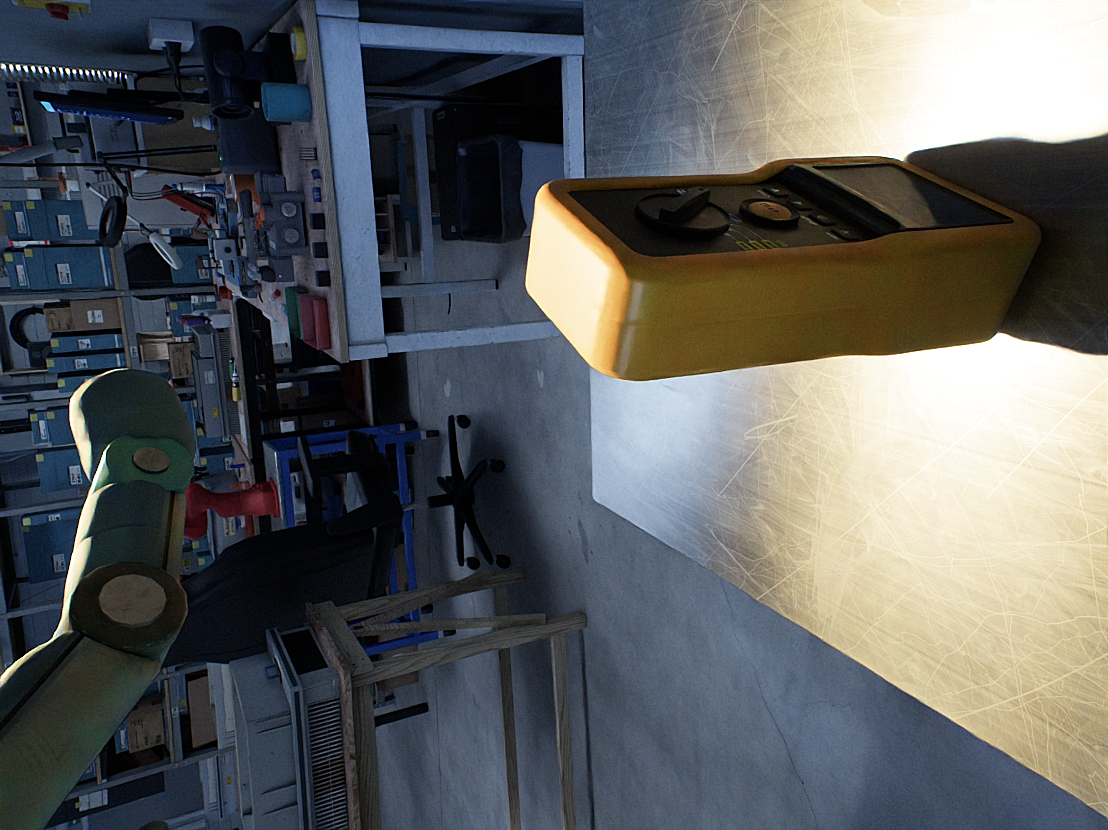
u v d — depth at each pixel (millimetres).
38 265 4576
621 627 2812
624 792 2932
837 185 423
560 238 379
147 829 61
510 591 3675
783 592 617
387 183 4595
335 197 1940
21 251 4569
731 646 2277
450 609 4474
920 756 1760
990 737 482
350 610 3231
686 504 714
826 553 574
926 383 487
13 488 5131
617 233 369
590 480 2887
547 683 3422
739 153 605
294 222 2117
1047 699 450
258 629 3282
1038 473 437
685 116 656
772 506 616
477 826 4439
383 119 4513
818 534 578
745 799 2311
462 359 3883
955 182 458
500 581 3462
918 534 505
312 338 2205
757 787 2256
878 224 399
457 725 4576
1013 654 463
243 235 3165
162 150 3018
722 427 657
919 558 507
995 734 479
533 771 3663
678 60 657
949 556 488
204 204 3826
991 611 470
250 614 3204
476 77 2502
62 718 120
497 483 3669
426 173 3224
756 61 581
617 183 413
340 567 3290
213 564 3077
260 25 2249
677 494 724
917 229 394
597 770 3101
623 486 806
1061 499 428
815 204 429
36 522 4780
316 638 3058
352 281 1985
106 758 5330
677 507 727
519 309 3250
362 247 1981
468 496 3764
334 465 3375
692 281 345
